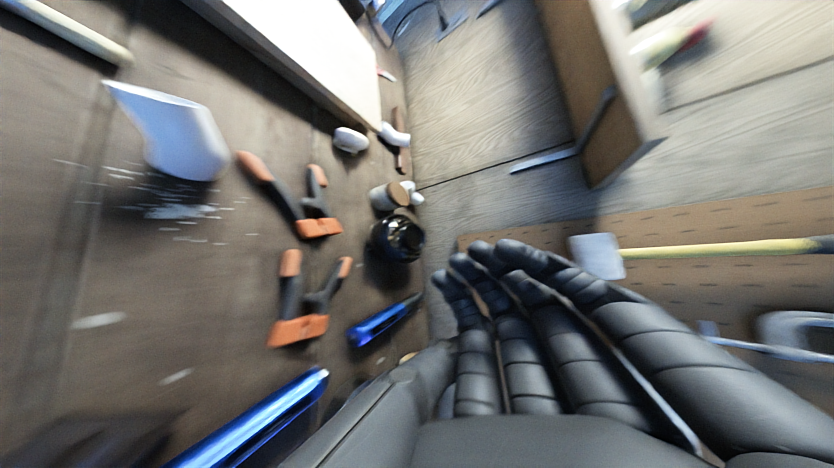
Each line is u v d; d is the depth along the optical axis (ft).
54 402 0.356
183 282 0.514
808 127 0.760
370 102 1.150
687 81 0.951
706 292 0.811
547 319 0.261
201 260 0.550
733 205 0.793
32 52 0.394
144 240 0.473
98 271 0.415
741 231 0.777
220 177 0.619
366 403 0.187
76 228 0.425
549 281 0.253
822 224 0.684
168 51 0.568
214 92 0.645
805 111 0.767
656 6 0.860
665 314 0.168
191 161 0.470
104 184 0.439
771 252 0.652
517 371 0.240
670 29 1.001
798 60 0.786
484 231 1.458
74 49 0.436
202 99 0.615
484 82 1.575
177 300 0.500
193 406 0.493
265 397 0.619
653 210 0.919
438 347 0.364
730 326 0.770
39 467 0.317
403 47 2.189
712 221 0.819
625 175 1.046
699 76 0.930
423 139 1.890
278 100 0.834
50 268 0.373
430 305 1.667
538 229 1.184
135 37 0.518
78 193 0.413
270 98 0.805
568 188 1.185
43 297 0.363
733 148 0.855
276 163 0.779
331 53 0.929
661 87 0.999
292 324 0.660
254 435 0.489
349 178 1.122
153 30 0.549
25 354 0.342
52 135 0.397
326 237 0.918
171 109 0.385
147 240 0.477
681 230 0.865
